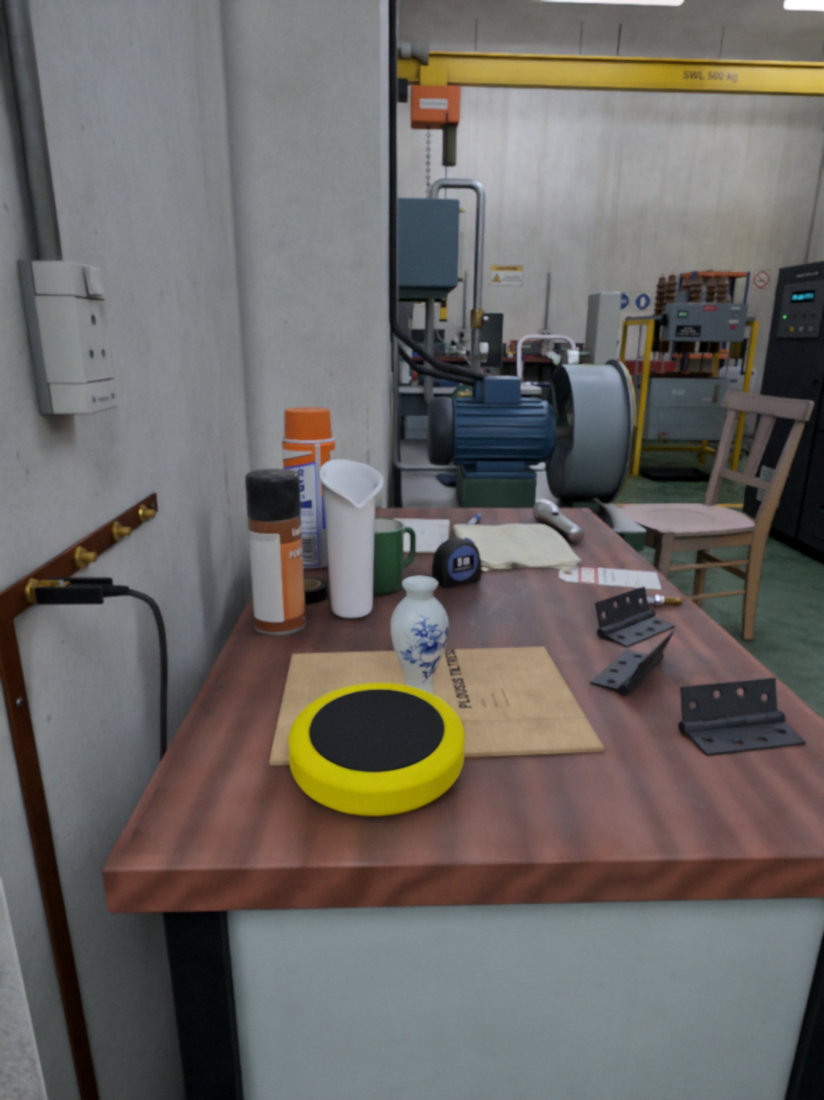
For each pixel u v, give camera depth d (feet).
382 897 1.619
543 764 1.968
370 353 4.592
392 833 1.688
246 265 4.401
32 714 1.907
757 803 1.814
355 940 1.779
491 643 2.739
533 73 16.770
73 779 2.150
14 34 1.745
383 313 5.217
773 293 25.326
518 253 24.570
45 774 1.978
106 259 2.396
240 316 4.469
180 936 1.711
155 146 2.886
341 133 4.202
